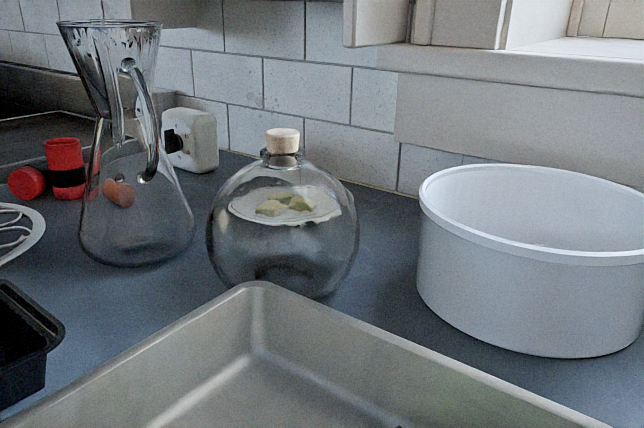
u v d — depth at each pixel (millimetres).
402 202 627
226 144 825
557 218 487
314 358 329
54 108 1033
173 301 417
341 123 683
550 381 337
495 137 546
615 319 347
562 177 476
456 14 529
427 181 442
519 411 254
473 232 348
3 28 1146
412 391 289
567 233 484
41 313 331
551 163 520
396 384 295
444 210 481
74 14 965
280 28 690
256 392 320
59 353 355
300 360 337
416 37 552
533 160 529
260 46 720
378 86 628
